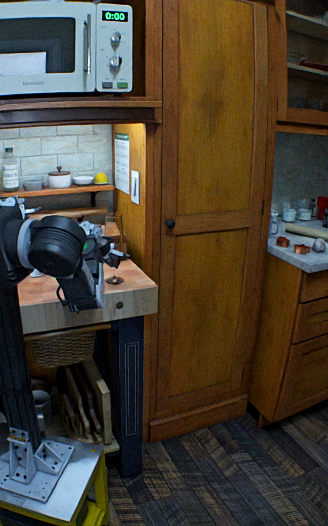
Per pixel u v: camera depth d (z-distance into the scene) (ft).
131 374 4.566
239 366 6.034
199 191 4.875
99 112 4.136
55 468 3.456
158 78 4.235
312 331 5.252
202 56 4.349
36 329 3.864
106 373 6.147
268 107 4.832
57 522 2.963
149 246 4.832
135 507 4.610
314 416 6.162
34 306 3.785
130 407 4.724
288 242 5.336
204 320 5.516
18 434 3.292
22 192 4.947
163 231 4.837
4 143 5.002
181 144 4.605
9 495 3.115
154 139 4.444
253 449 5.580
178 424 5.884
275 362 5.543
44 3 3.329
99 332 5.877
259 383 5.957
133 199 4.938
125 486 4.993
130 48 3.780
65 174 5.091
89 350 4.472
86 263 3.056
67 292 2.979
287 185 6.834
